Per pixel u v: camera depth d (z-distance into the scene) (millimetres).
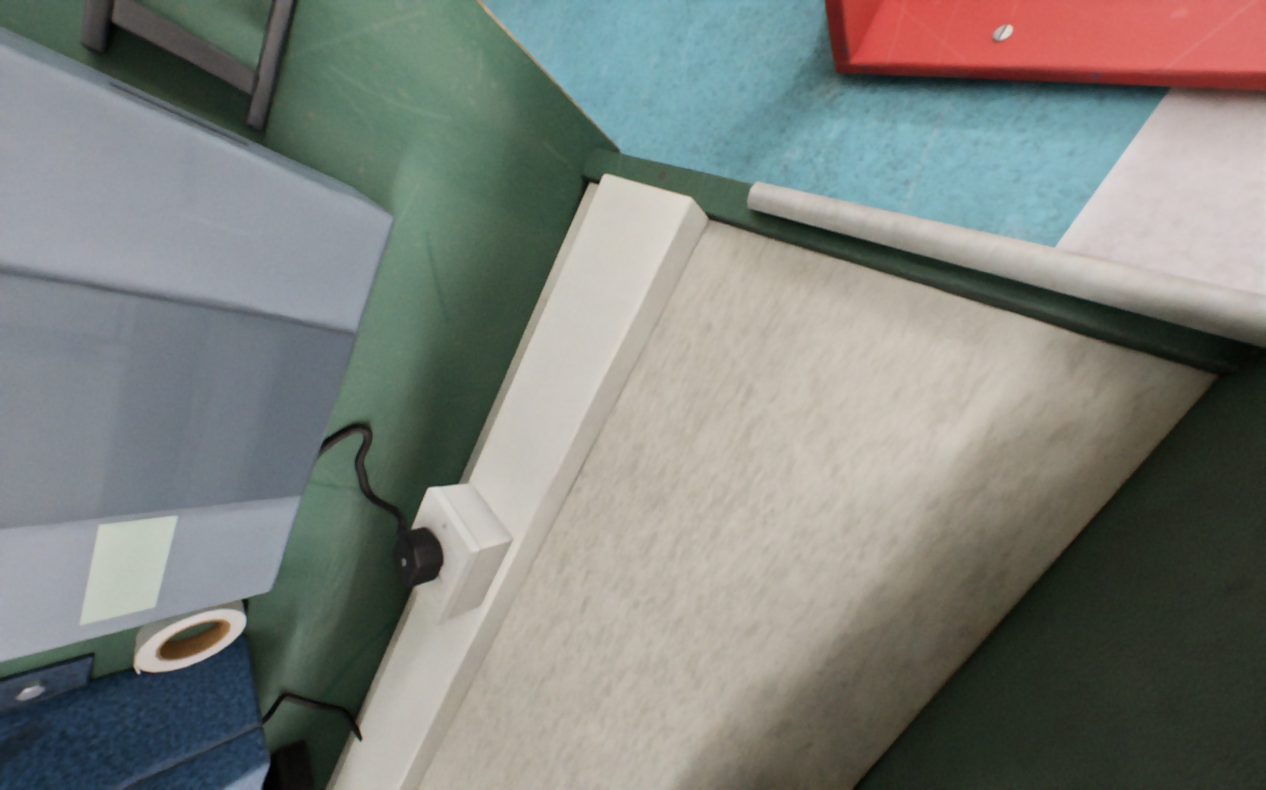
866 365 233
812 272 256
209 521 226
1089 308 176
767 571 254
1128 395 174
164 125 148
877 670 216
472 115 291
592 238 328
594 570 336
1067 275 166
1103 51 215
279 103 220
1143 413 171
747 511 265
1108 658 124
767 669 249
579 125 354
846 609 227
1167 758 93
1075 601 153
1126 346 176
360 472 364
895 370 225
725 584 269
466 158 302
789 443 254
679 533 293
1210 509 125
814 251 257
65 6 165
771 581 252
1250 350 151
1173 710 98
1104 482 175
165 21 176
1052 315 183
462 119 287
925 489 212
